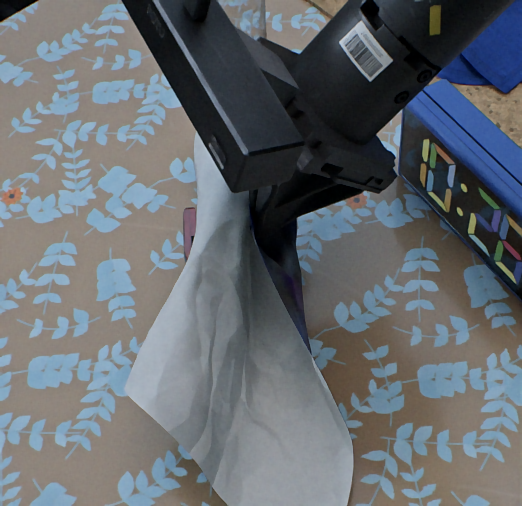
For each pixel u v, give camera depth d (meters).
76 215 0.658
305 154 0.433
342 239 0.638
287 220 0.551
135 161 0.682
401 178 0.664
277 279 0.539
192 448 0.495
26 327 0.611
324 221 0.647
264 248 0.572
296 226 0.597
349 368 0.585
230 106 0.376
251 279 0.571
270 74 0.410
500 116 0.686
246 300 0.545
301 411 0.566
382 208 0.651
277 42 0.742
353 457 0.531
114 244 0.643
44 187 0.673
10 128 0.705
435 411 0.567
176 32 0.389
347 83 0.442
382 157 0.485
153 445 0.563
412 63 0.443
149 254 0.638
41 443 0.566
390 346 0.592
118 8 0.771
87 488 0.550
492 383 0.576
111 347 0.600
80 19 0.766
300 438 0.559
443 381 0.578
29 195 0.669
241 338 0.534
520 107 0.690
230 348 0.519
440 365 0.584
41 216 0.659
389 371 0.583
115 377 0.588
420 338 0.595
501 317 0.600
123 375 0.589
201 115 0.388
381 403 0.572
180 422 0.491
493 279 0.616
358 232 0.641
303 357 0.570
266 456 0.551
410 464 0.550
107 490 0.549
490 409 0.567
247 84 0.386
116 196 0.666
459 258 0.626
